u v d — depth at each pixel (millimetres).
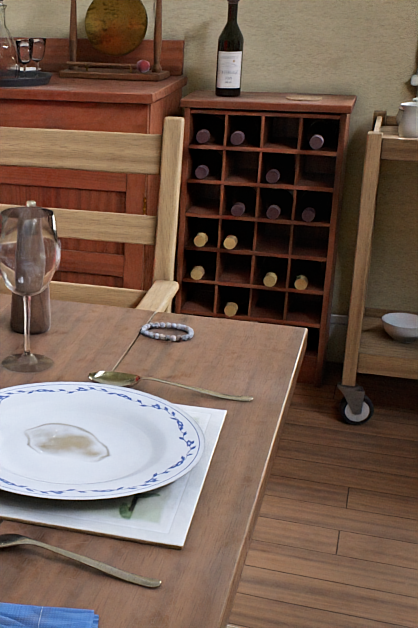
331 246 2937
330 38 3003
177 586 814
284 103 2853
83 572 834
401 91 2976
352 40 2983
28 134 1946
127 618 775
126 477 946
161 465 963
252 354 1293
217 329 1383
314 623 1984
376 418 2869
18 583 820
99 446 1024
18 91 2881
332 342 3256
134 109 2802
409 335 2873
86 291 1956
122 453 1009
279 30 3047
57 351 1310
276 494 2465
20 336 1364
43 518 906
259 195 2980
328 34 3001
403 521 2341
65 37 3289
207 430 1073
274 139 3066
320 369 3057
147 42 3160
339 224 3104
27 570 838
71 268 3014
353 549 2232
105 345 1329
